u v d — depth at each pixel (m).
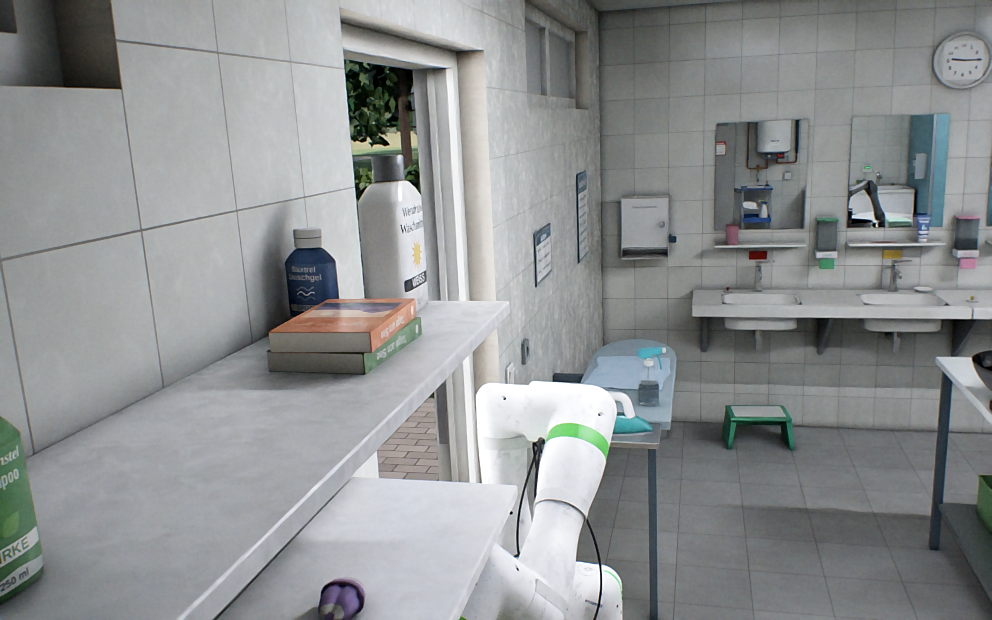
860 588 3.457
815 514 4.102
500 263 2.602
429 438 5.297
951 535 3.843
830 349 5.096
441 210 2.462
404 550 1.236
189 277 1.026
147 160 0.947
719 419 5.346
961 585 3.439
